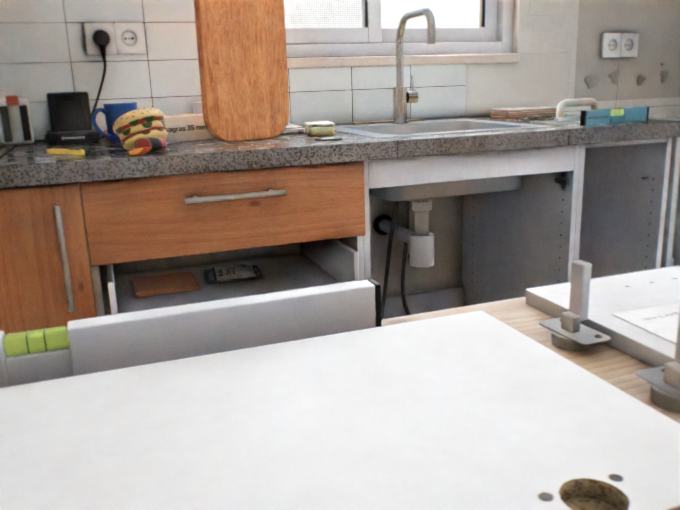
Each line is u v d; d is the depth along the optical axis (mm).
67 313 1356
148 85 1871
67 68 1792
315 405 456
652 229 1890
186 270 1790
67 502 358
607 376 534
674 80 2497
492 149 1579
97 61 1819
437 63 2142
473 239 2240
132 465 391
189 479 375
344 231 1523
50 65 1777
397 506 346
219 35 1503
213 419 441
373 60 2067
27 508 354
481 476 369
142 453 403
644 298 665
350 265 1546
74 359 548
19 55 1747
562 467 375
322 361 527
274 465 386
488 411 440
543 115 2096
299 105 2029
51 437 425
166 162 1334
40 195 1288
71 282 1345
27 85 1769
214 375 508
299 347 556
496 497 351
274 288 1610
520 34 2237
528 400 453
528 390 467
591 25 2321
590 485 365
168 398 473
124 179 1335
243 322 592
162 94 1889
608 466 375
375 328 592
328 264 1704
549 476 367
